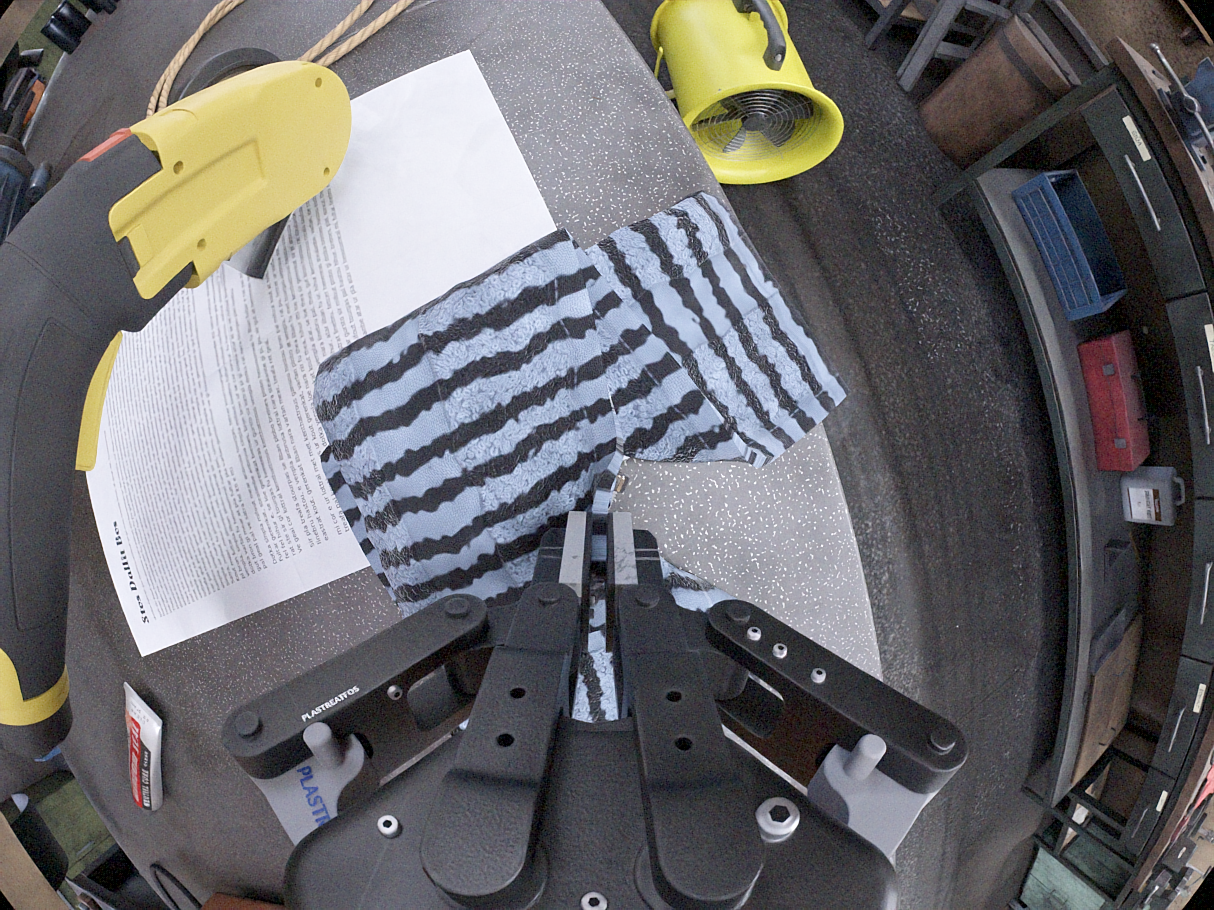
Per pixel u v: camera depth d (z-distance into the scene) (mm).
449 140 158
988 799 1052
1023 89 618
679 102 796
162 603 152
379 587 158
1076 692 845
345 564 156
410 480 125
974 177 837
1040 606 1055
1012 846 1064
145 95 151
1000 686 1049
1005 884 1069
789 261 1028
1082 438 842
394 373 119
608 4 1020
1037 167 955
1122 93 274
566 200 161
